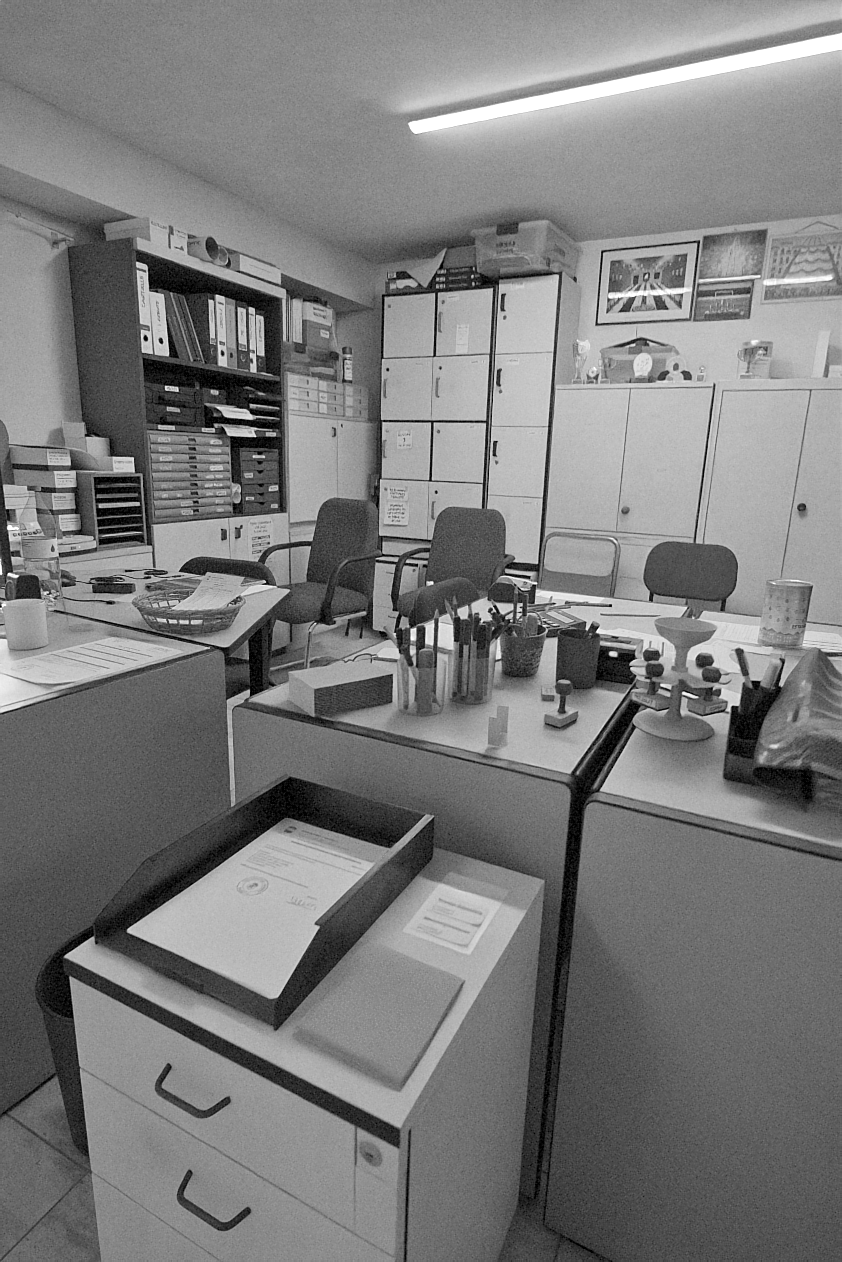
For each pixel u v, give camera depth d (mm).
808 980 817
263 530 3761
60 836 1249
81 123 2648
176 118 2622
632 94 2352
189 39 2115
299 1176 655
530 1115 1084
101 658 1423
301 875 904
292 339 3903
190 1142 727
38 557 1867
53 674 1314
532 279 3719
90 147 2693
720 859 835
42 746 1192
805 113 2443
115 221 2981
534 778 959
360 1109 593
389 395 4240
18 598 1594
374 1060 633
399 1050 645
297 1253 682
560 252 3668
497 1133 885
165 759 1430
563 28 2005
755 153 2766
